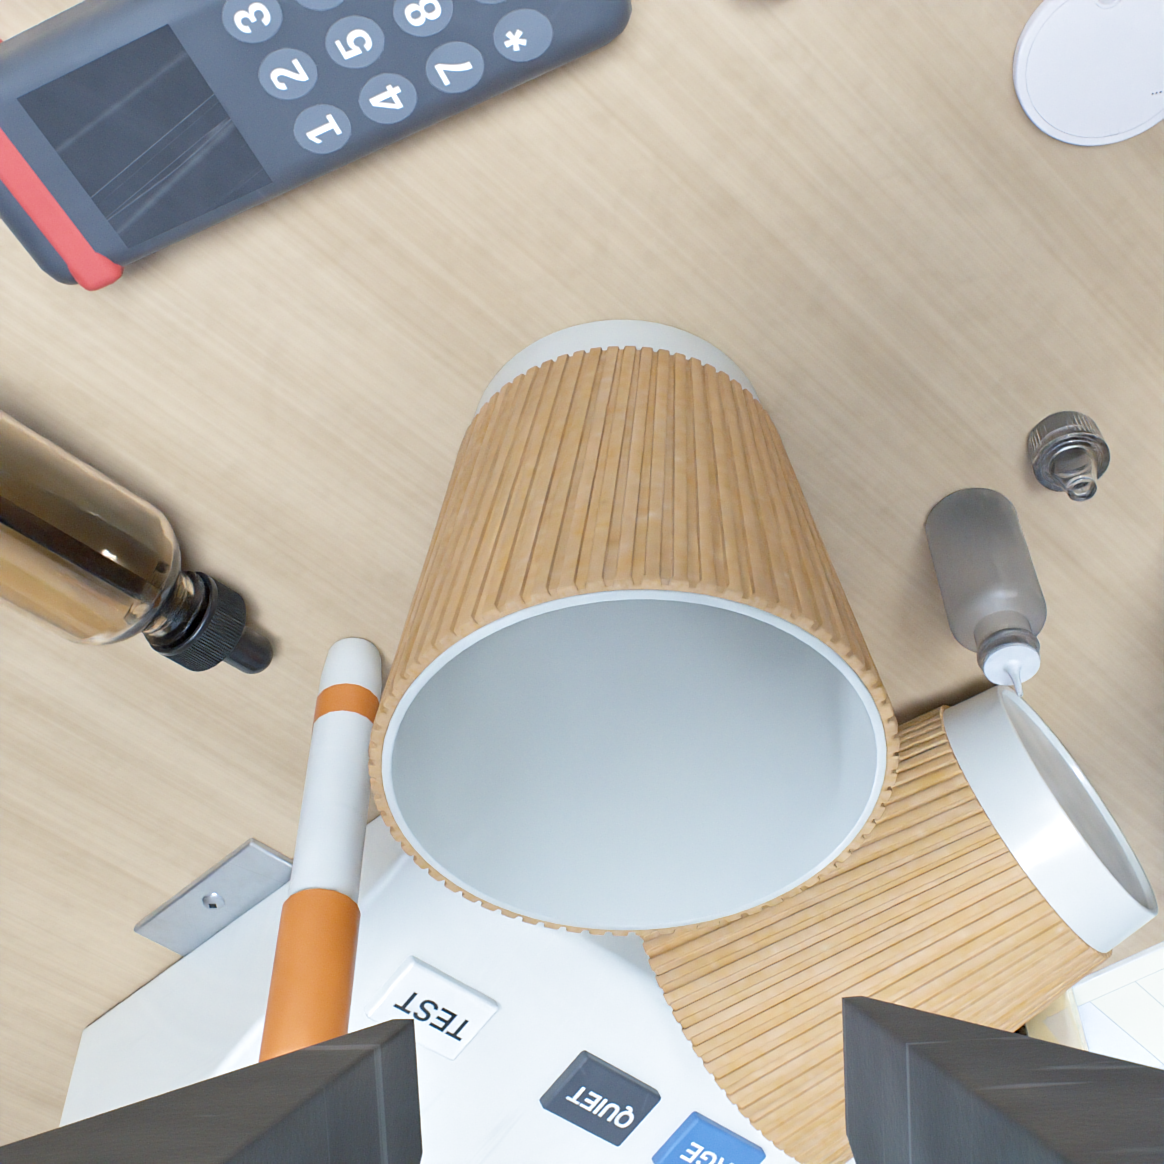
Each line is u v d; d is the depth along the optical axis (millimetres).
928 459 423
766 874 363
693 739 395
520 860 369
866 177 371
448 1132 521
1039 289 391
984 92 358
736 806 378
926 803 432
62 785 496
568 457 340
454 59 325
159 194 341
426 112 333
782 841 364
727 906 364
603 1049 527
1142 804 511
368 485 425
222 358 399
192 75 325
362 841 412
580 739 397
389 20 320
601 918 367
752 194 373
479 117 360
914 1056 101
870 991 429
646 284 388
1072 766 485
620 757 395
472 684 386
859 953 428
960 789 430
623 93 357
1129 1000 574
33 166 336
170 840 514
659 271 386
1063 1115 83
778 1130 439
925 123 363
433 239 379
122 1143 87
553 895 367
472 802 369
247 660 445
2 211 344
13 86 326
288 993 370
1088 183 373
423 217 375
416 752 353
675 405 358
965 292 391
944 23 348
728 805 379
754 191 373
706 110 360
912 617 458
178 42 321
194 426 412
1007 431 417
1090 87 354
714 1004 436
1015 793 424
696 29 348
